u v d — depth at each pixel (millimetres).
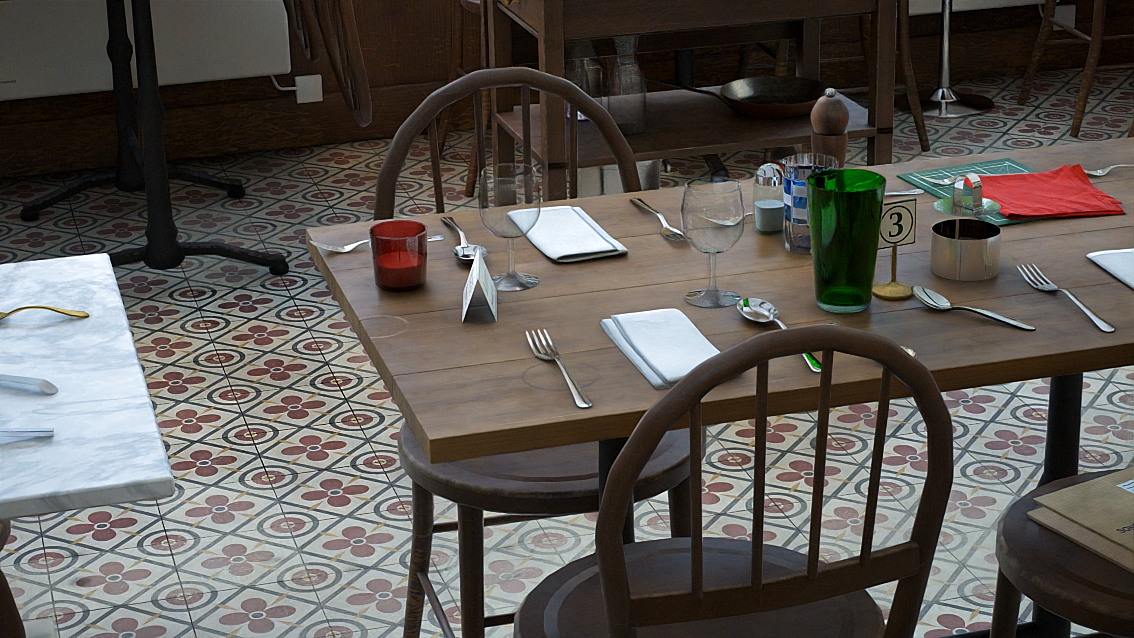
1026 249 2678
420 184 5507
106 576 3557
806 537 3634
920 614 3380
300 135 5824
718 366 2044
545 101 4179
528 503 2746
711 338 2424
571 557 3585
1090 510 2643
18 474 2127
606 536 2101
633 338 2412
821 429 2116
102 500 2102
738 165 5600
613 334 2426
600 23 4168
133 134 5222
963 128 5872
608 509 2088
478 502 2767
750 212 2835
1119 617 2423
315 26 5187
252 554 3619
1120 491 2690
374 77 5846
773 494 3790
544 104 4183
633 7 4176
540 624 2426
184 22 5556
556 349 2397
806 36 4705
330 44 4933
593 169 4401
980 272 2572
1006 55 6351
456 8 5548
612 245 2693
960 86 6273
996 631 2704
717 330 2446
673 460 2823
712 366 2045
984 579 3482
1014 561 2546
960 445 3963
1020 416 4079
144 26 4623
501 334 2449
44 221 5295
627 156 3050
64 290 2615
